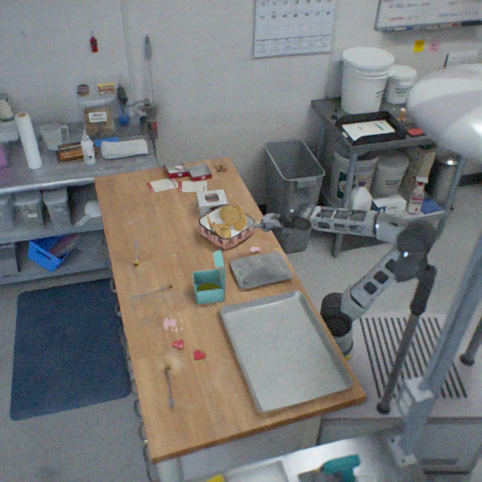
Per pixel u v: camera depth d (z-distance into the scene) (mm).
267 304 2001
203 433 1597
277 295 2007
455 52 3488
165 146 3366
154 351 1825
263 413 1653
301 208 1981
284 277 2091
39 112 3017
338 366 1784
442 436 2085
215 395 1698
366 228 1853
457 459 2206
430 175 3918
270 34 3072
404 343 1748
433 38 3388
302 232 3507
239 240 2239
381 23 3215
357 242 3727
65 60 2876
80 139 2934
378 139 2992
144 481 2411
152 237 2287
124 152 2795
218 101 3268
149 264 2157
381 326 2324
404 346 1755
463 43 3470
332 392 1687
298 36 3125
